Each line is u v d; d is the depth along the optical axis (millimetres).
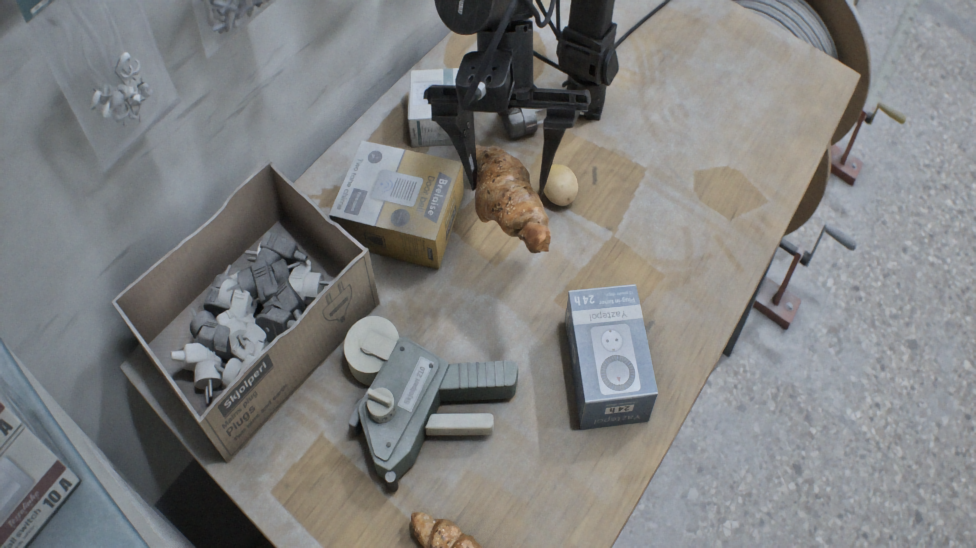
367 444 829
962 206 2029
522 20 692
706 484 1611
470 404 855
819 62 1166
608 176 1031
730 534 1551
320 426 840
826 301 1857
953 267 1912
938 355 1768
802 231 1974
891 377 1739
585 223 989
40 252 723
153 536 626
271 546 1492
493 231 982
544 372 876
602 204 1005
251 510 787
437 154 1052
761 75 1145
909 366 1754
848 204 2026
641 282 940
